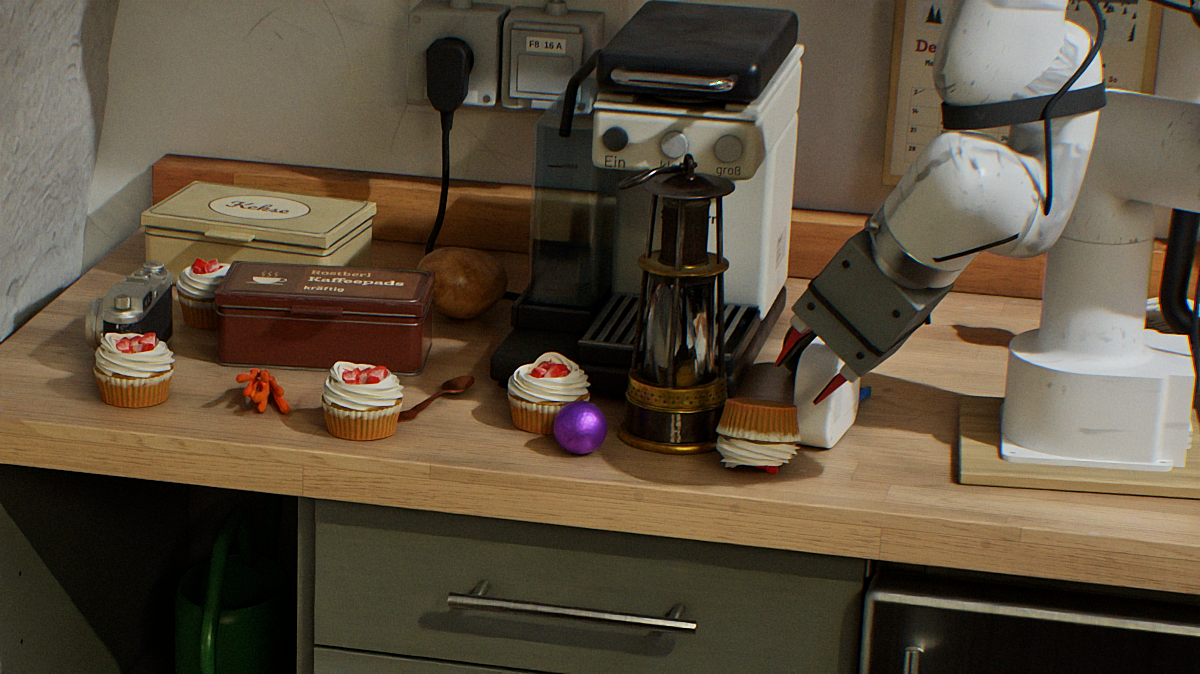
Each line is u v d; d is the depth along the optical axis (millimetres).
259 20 3401
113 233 3524
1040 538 2717
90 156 3477
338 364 2895
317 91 3411
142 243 3384
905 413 2956
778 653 2854
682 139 2910
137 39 3442
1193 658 2719
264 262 3109
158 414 2935
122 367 2931
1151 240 2784
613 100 2936
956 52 2578
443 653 2935
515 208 3351
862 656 2797
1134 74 3163
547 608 2848
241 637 3209
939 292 2673
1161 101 2730
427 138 3398
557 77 3245
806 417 2853
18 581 3096
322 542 2928
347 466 2853
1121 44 3157
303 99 3418
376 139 3413
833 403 2851
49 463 2925
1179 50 3177
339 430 2882
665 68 2899
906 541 2747
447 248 3149
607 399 2982
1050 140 2585
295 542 3541
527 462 2838
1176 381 2784
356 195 3390
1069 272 2785
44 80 3290
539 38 3236
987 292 3258
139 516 3406
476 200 3359
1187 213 2932
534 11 3268
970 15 2575
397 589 2925
